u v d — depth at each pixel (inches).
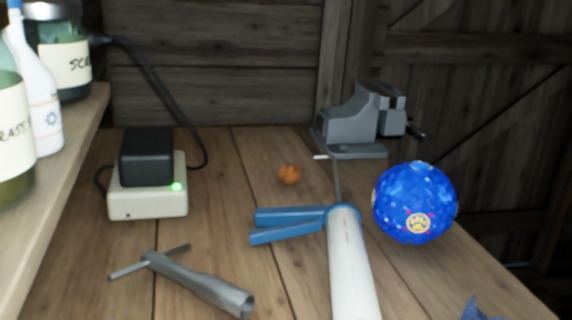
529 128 73.66
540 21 66.38
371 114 36.60
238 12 52.78
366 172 33.85
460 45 64.21
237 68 55.36
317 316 19.73
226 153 35.56
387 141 68.75
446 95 67.84
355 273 19.46
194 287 19.82
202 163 33.58
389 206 23.65
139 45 51.84
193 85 55.00
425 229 23.25
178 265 20.74
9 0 12.43
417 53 63.24
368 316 17.22
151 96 54.42
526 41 66.29
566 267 83.20
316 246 24.59
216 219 26.51
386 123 37.39
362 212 28.30
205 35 52.99
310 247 24.47
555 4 65.83
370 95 35.98
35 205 11.36
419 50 63.13
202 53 53.73
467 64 66.54
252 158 34.97
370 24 56.07
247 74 55.92
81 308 19.36
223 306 19.02
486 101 69.81
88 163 32.42
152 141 26.59
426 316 20.15
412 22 61.36
